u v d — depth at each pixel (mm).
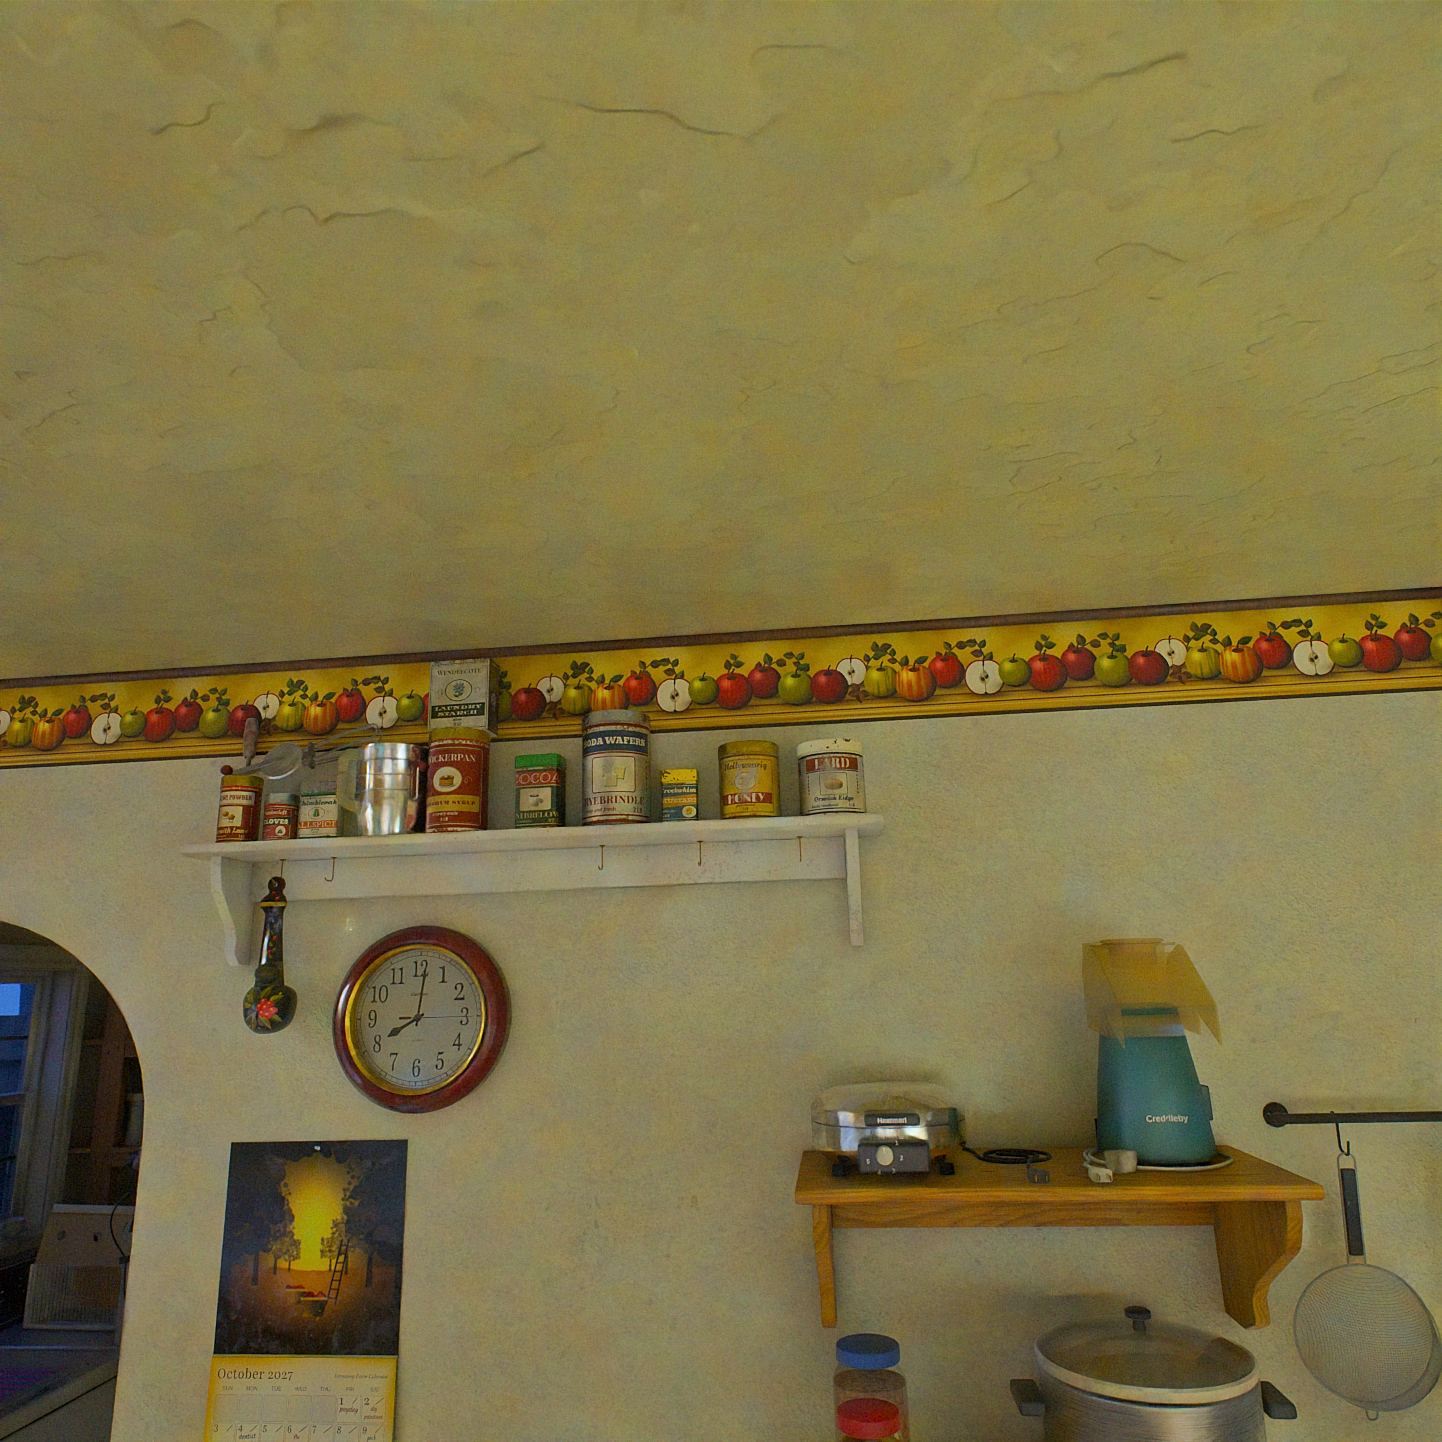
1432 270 884
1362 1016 1501
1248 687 1638
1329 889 1550
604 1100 1590
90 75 659
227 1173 1625
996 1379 1438
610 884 1653
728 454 1156
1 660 1775
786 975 1606
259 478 1178
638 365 985
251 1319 1565
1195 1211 1446
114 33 631
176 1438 1537
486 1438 1490
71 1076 3783
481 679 1693
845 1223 1492
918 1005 1573
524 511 1279
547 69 665
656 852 1658
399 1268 1559
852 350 972
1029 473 1221
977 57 665
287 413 1048
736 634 1743
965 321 934
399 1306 1546
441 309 896
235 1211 1607
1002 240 832
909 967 1589
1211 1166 1300
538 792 1626
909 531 1370
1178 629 1673
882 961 1595
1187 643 1666
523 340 942
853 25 640
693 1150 1557
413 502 1247
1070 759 1641
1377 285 901
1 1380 2659
